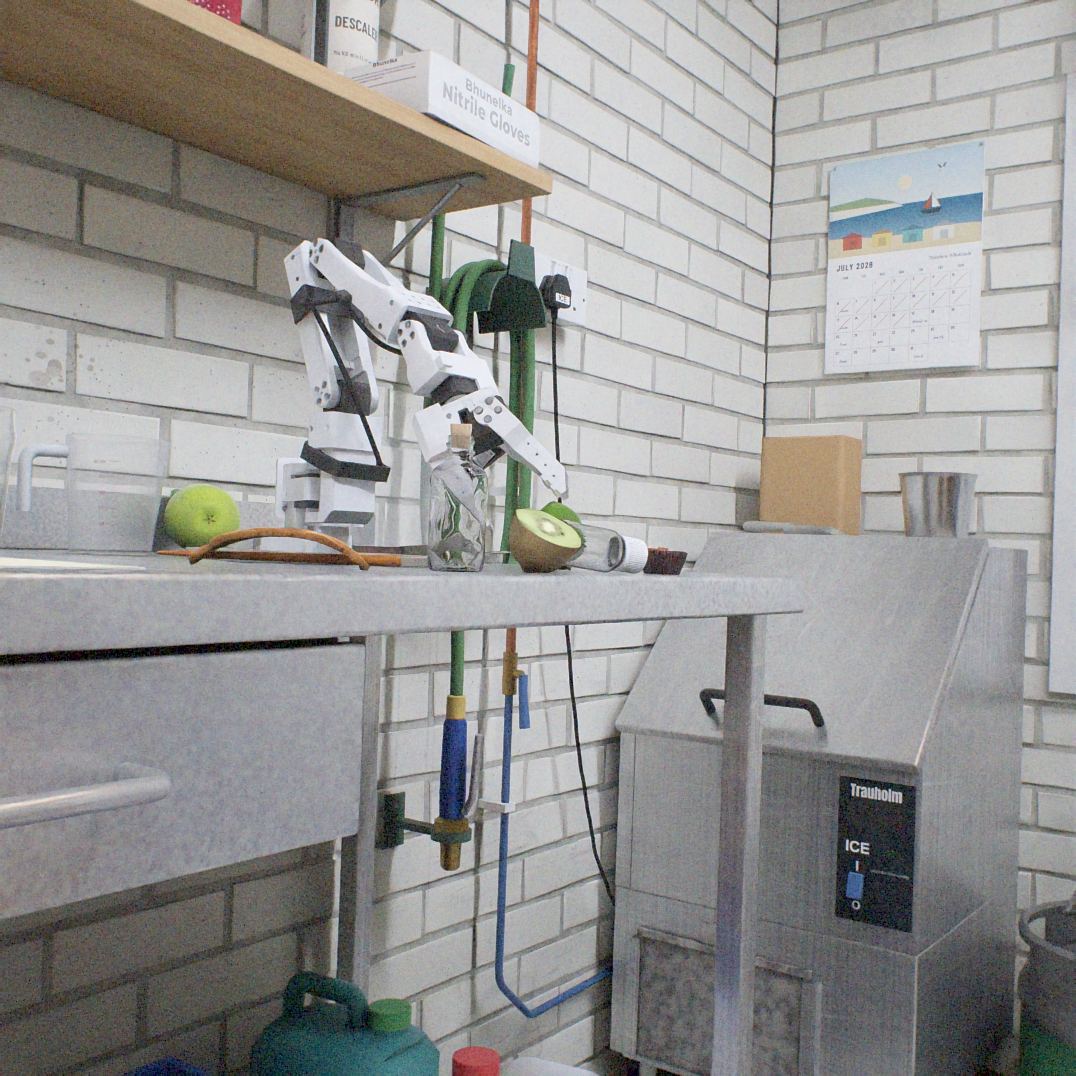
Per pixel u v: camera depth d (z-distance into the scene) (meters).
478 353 1.692
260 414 1.368
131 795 0.506
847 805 1.708
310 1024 1.273
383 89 1.234
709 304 2.239
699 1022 1.831
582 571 1.012
